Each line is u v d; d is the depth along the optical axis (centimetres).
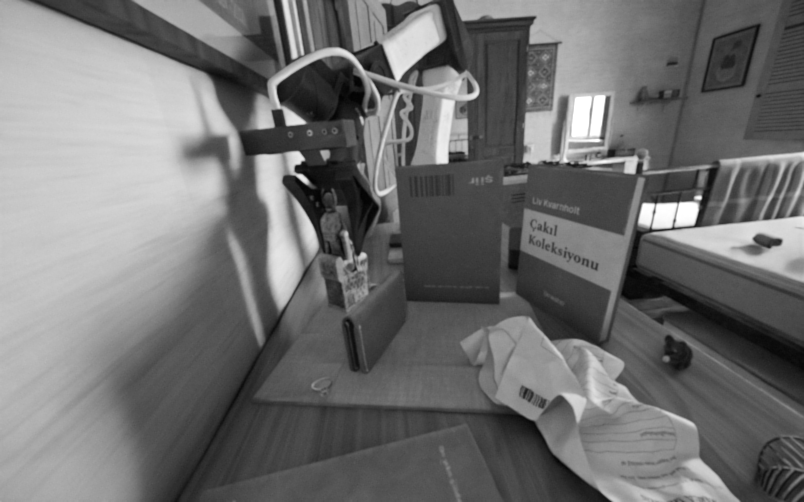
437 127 58.1
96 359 17.2
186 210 26.2
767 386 114.0
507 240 67.0
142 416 19.8
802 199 169.7
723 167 160.0
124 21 19.0
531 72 334.6
